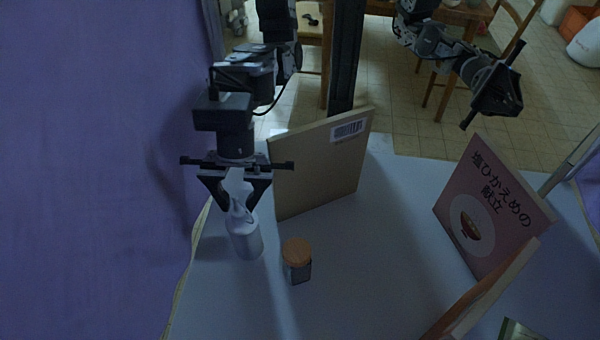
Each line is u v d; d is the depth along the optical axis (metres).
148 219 0.471
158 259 0.523
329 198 0.704
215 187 0.511
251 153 0.486
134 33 0.386
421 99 2.060
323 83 1.836
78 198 0.323
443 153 1.773
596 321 0.532
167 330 1.217
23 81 0.238
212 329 0.554
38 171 0.264
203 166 0.499
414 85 2.152
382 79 2.190
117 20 0.352
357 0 0.610
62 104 0.283
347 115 0.532
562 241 0.638
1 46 0.215
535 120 1.949
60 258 0.300
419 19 0.698
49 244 0.283
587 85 2.209
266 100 0.532
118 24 0.355
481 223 0.549
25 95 0.242
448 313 0.507
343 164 0.629
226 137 0.460
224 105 0.382
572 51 2.389
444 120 1.939
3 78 0.221
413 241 0.656
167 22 0.446
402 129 1.890
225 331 0.553
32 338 0.270
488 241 0.540
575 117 1.973
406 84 2.157
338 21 0.651
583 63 2.344
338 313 0.571
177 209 0.591
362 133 0.581
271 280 0.613
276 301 0.587
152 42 0.426
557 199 0.707
